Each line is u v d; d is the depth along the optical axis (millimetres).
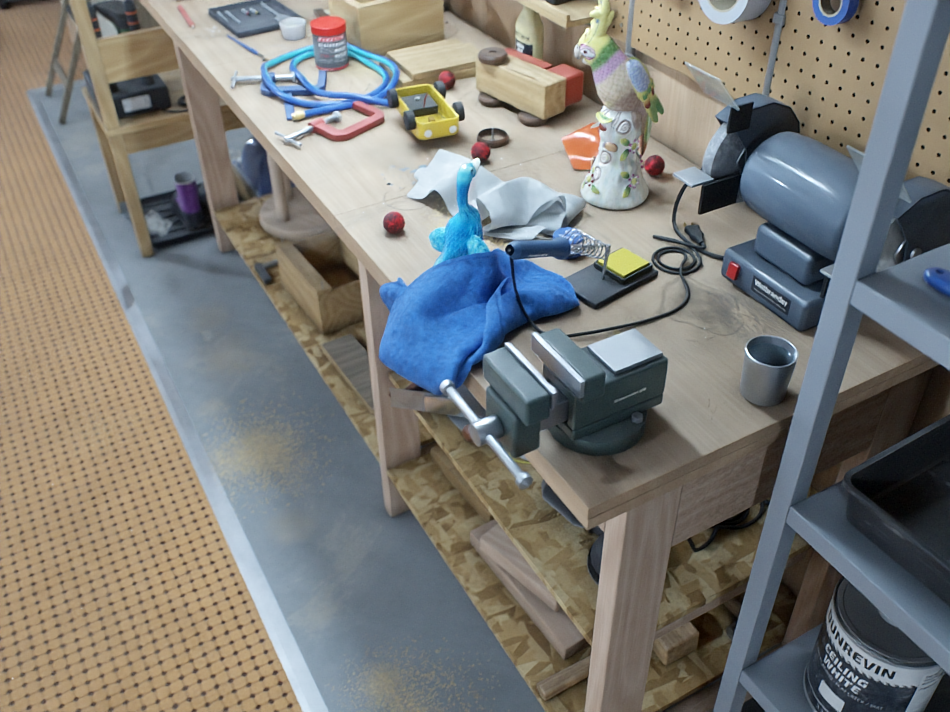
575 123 1823
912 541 1031
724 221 1531
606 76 1443
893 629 1204
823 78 1341
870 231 908
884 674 1187
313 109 1848
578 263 1439
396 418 2035
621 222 1532
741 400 1189
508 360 1056
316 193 1617
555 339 1085
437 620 1989
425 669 1898
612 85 1448
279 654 1921
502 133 1780
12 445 2409
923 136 1226
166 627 1975
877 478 1144
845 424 1316
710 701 1675
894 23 1211
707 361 1251
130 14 2760
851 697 1245
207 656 1920
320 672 1895
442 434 1797
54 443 2413
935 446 1190
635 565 1232
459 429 1807
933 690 1228
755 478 1269
